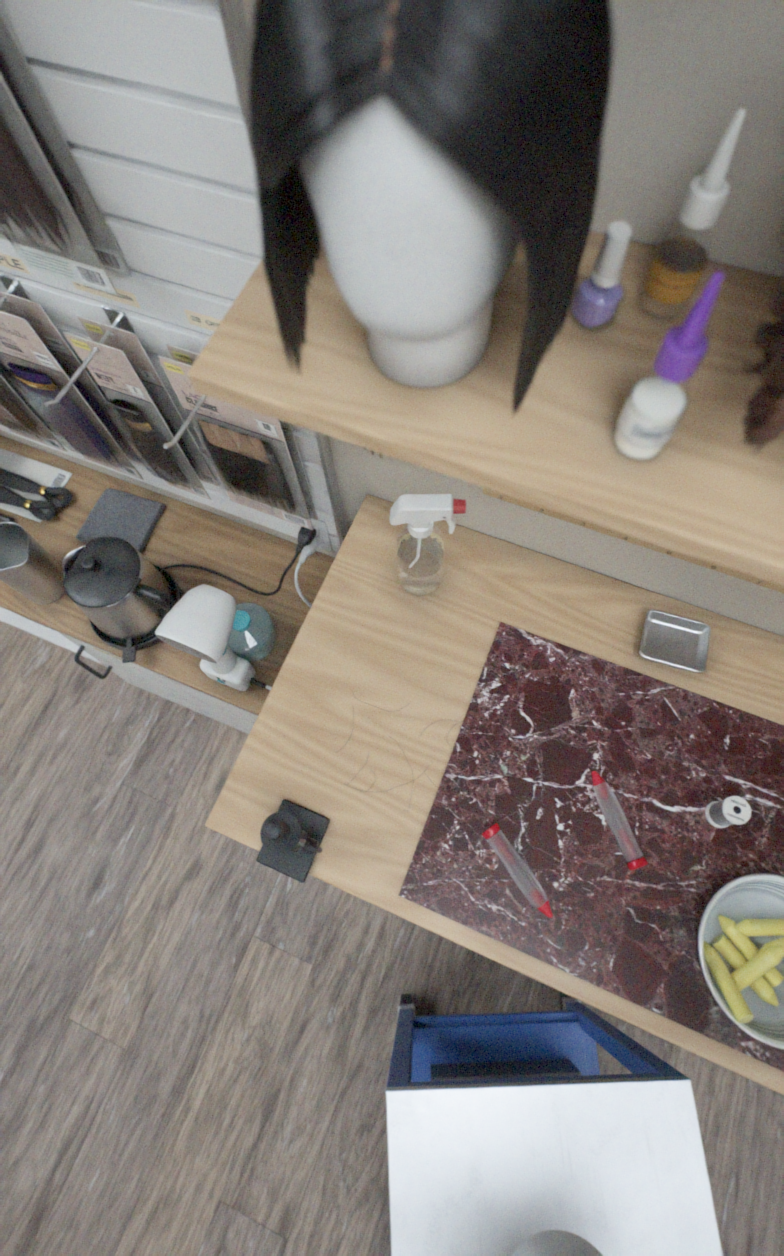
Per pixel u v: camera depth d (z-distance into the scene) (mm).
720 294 522
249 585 1369
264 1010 1510
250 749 939
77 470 1495
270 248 378
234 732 1758
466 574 1031
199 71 548
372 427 485
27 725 1786
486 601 1012
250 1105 1442
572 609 1002
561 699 948
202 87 559
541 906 828
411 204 314
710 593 957
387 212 319
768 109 438
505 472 466
